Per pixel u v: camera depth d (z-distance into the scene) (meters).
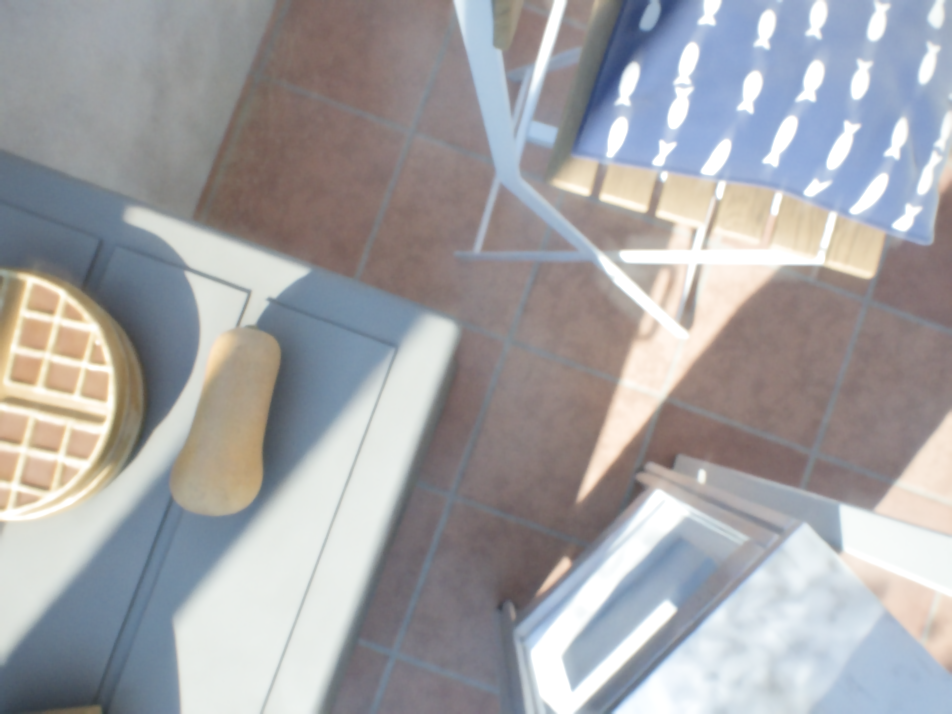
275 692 0.396
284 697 0.396
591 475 0.946
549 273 0.955
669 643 0.503
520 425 0.946
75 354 0.360
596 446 0.948
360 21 0.960
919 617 0.952
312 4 0.959
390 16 0.961
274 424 0.399
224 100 0.917
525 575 0.939
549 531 0.942
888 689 0.487
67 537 0.393
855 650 0.488
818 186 0.444
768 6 0.407
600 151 0.450
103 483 0.382
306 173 0.950
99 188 0.407
